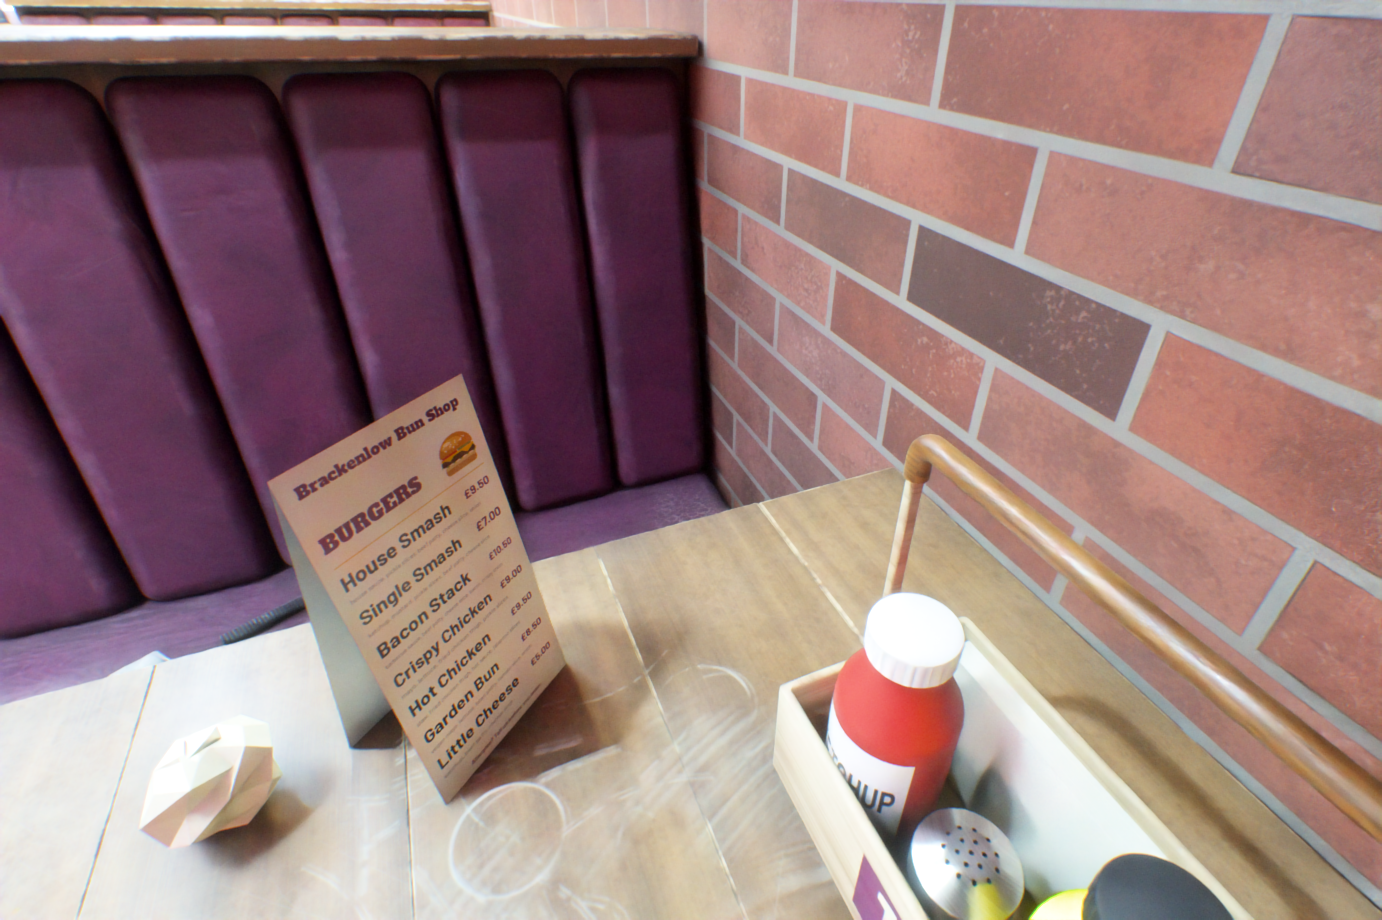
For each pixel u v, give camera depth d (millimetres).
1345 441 314
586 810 371
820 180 671
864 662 304
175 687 430
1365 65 280
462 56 750
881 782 303
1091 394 435
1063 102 410
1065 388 453
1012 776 327
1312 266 312
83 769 385
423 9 2182
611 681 440
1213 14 327
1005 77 445
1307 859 357
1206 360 364
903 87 535
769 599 502
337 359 840
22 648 804
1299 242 314
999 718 329
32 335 713
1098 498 447
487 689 390
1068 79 404
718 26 801
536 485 1005
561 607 492
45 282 701
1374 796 164
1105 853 282
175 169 710
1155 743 411
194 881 338
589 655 457
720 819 368
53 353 725
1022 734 316
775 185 756
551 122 837
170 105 690
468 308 884
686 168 944
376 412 887
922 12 500
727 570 527
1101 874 209
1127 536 433
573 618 484
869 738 295
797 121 687
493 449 962
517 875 343
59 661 790
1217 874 350
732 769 392
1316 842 364
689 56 847
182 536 839
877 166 585
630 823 365
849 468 737
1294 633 352
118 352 747
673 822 366
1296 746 176
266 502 869
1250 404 349
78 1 1868
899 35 527
